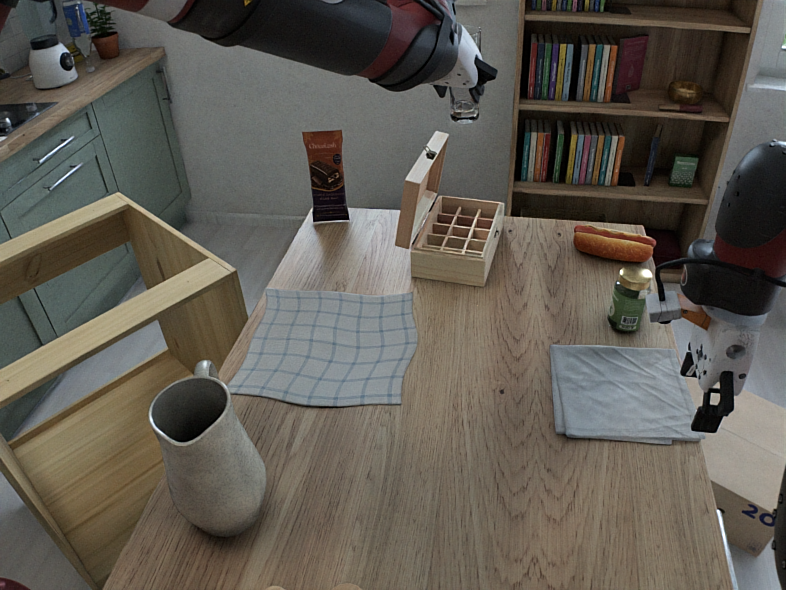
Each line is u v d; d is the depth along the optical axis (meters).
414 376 0.890
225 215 3.032
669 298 0.670
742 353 0.636
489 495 0.722
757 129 2.294
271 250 2.845
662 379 0.853
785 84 2.200
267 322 1.001
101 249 1.642
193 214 3.063
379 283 1.077
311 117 2.636
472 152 2.603
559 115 2.406
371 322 0.991
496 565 0.648
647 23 1.892
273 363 0.923
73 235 1.564
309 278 1.099
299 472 0.761
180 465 0.598
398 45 0.549
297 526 0.699
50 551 1.624
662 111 2.068
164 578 0.648
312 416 0.836
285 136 2.716
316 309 1.024
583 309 0.994
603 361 0.888
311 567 0.656
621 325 0.930
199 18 0.433
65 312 2.135
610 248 1.081
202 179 2.937
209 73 2.588
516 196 2.665
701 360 0.682
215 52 2.523
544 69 2.109
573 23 2.177
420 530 0.688
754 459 1.541
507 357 0.912
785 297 2.394
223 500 0.627
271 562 0.662
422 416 0.828
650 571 0.628
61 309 2.112
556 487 0.725
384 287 1.067
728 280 0.599
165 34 2.507
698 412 0.693
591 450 0.766
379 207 2.858
